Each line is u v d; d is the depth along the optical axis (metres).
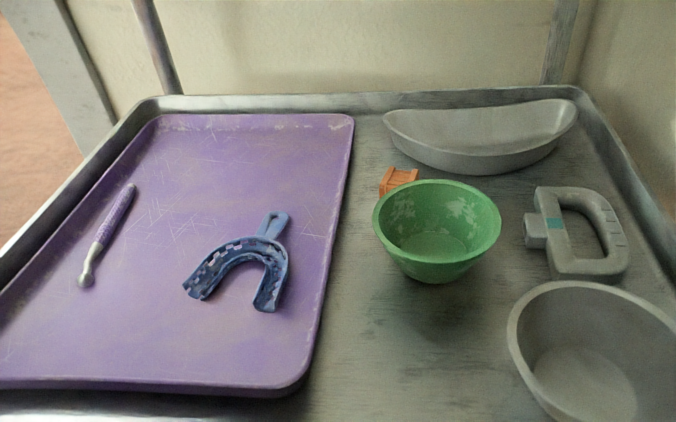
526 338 0.308
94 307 0.379
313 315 0.355
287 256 0.387
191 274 0.379
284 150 0.535
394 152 0.523
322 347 0.340
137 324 0.363
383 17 0.637
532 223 0.399
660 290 0.359
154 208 0.470
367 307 0.364
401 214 0.407
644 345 0.297
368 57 0.672
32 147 1.118
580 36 0.632
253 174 0.503
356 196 0.469
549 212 0.406
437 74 0.680
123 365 0.337
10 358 0.350
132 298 0.383
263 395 0.305
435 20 0.633
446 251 0.399
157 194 0.487
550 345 0.323
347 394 0.312
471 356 0.327
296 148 0.536
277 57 0.684
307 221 0.439
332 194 0.468
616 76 0.547
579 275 0.357
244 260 0.402
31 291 0.394
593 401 0.295
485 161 0.457
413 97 0.562
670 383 0.278
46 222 0.434
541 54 0.651
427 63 0.671
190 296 0.379
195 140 0.564
